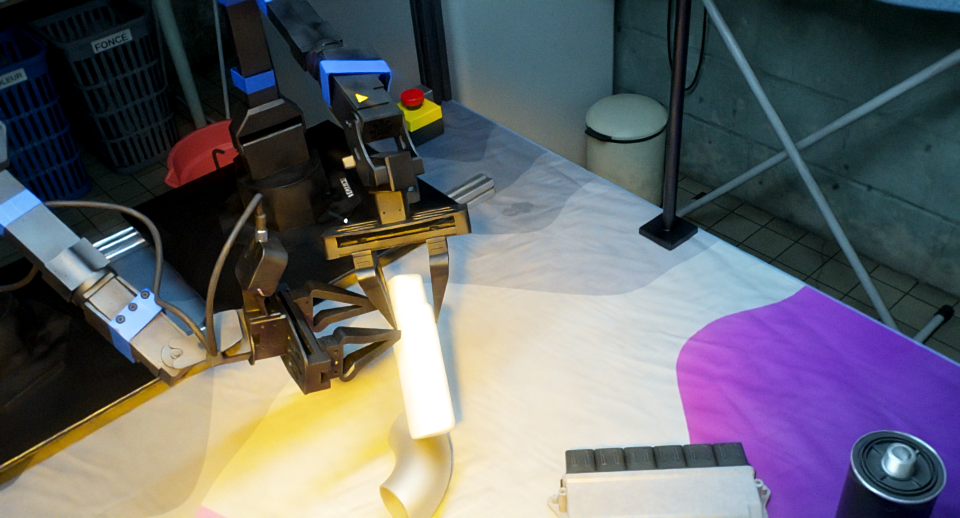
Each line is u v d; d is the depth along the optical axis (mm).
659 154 2336
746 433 988
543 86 2270
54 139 2658
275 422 1059
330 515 950
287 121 1266
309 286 919
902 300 2137
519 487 957
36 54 2514
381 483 977
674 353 1091
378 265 922
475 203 1366
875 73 2002
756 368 1062
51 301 1217
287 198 1255
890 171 2093
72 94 2772
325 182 1300
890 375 1036
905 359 1053
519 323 1156
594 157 2356
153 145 2888
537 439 1005
